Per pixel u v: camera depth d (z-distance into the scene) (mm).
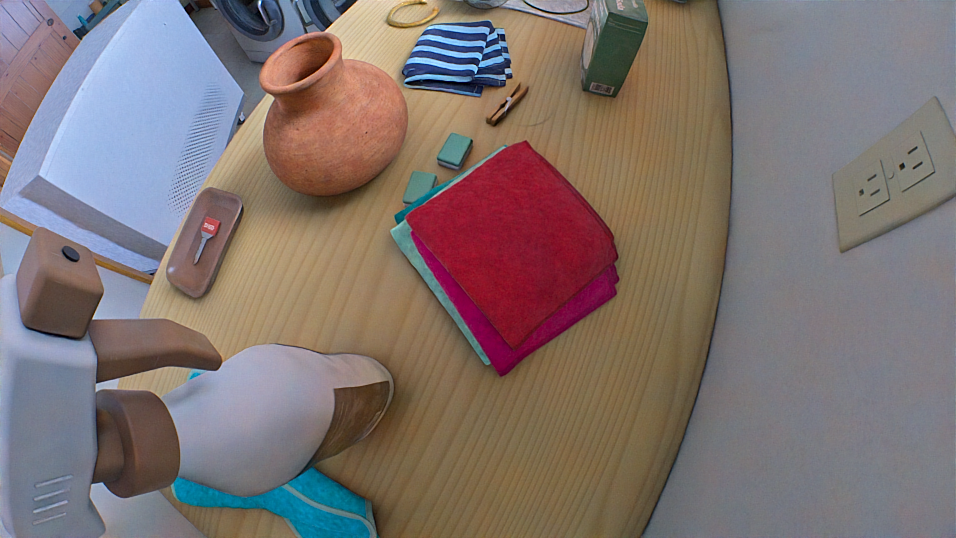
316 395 136
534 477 252
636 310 294
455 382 277
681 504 212
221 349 282
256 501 224
